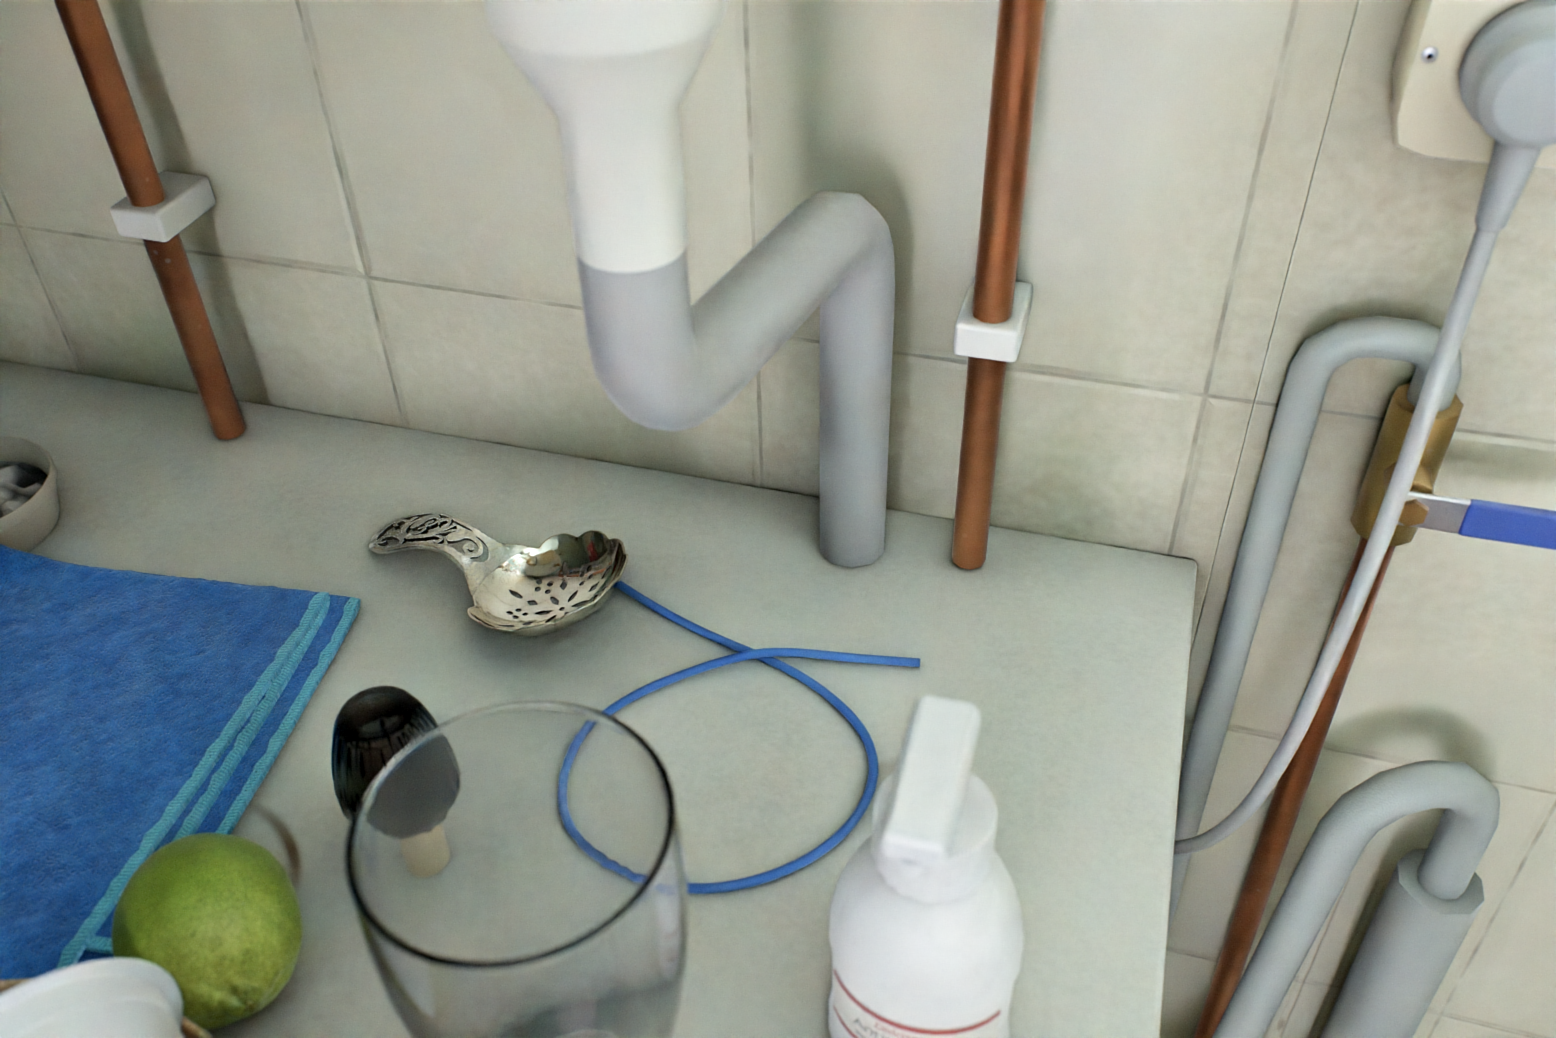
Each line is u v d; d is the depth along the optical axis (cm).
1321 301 54.4
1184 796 70.6
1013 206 51.6
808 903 50.1
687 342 40.2
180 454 71.6
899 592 62.6
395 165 62.7
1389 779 62.0
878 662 58.9
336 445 71.9
